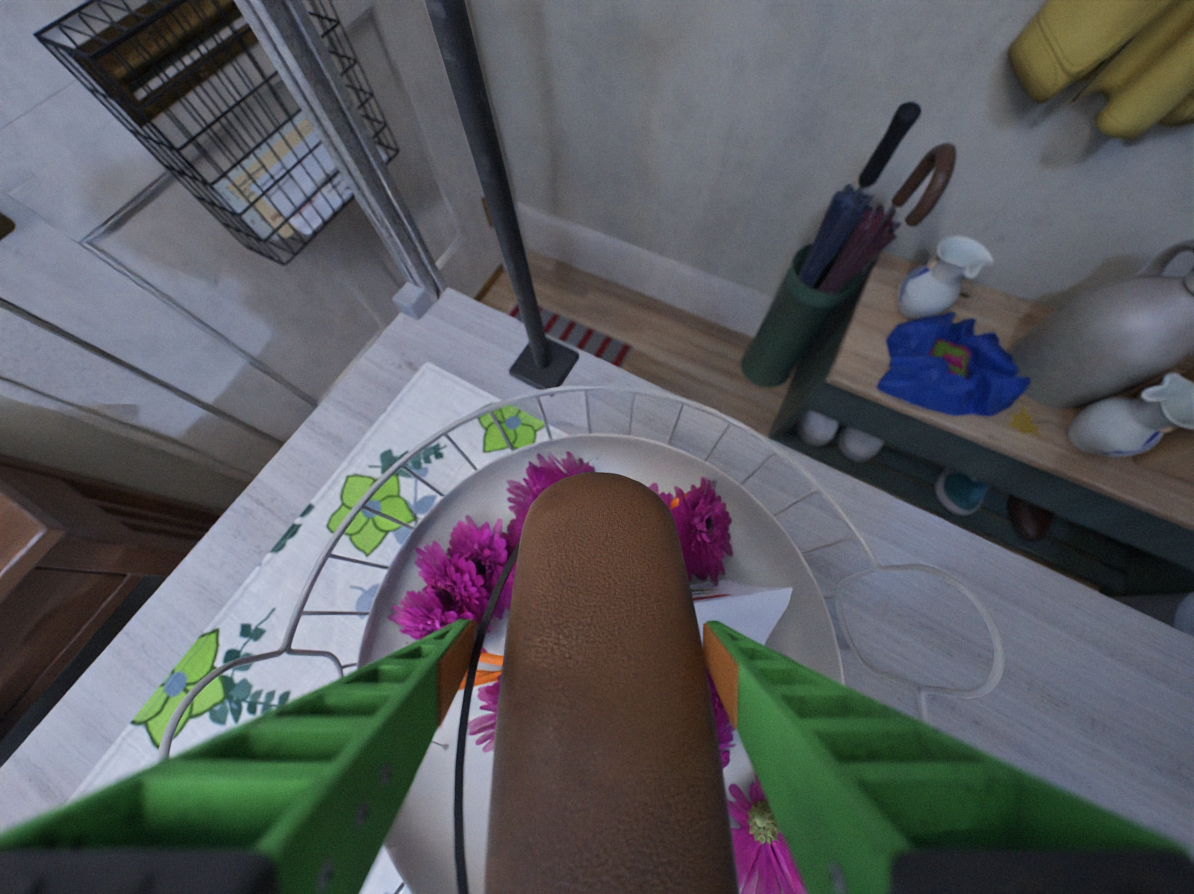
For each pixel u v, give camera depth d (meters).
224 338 0.850
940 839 0.066
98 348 0.721
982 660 0.374
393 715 0.082
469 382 0.495
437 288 0.538
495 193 0.283
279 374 0.996
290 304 0.947
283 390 1.008
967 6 0.650
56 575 0.509
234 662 0.237
